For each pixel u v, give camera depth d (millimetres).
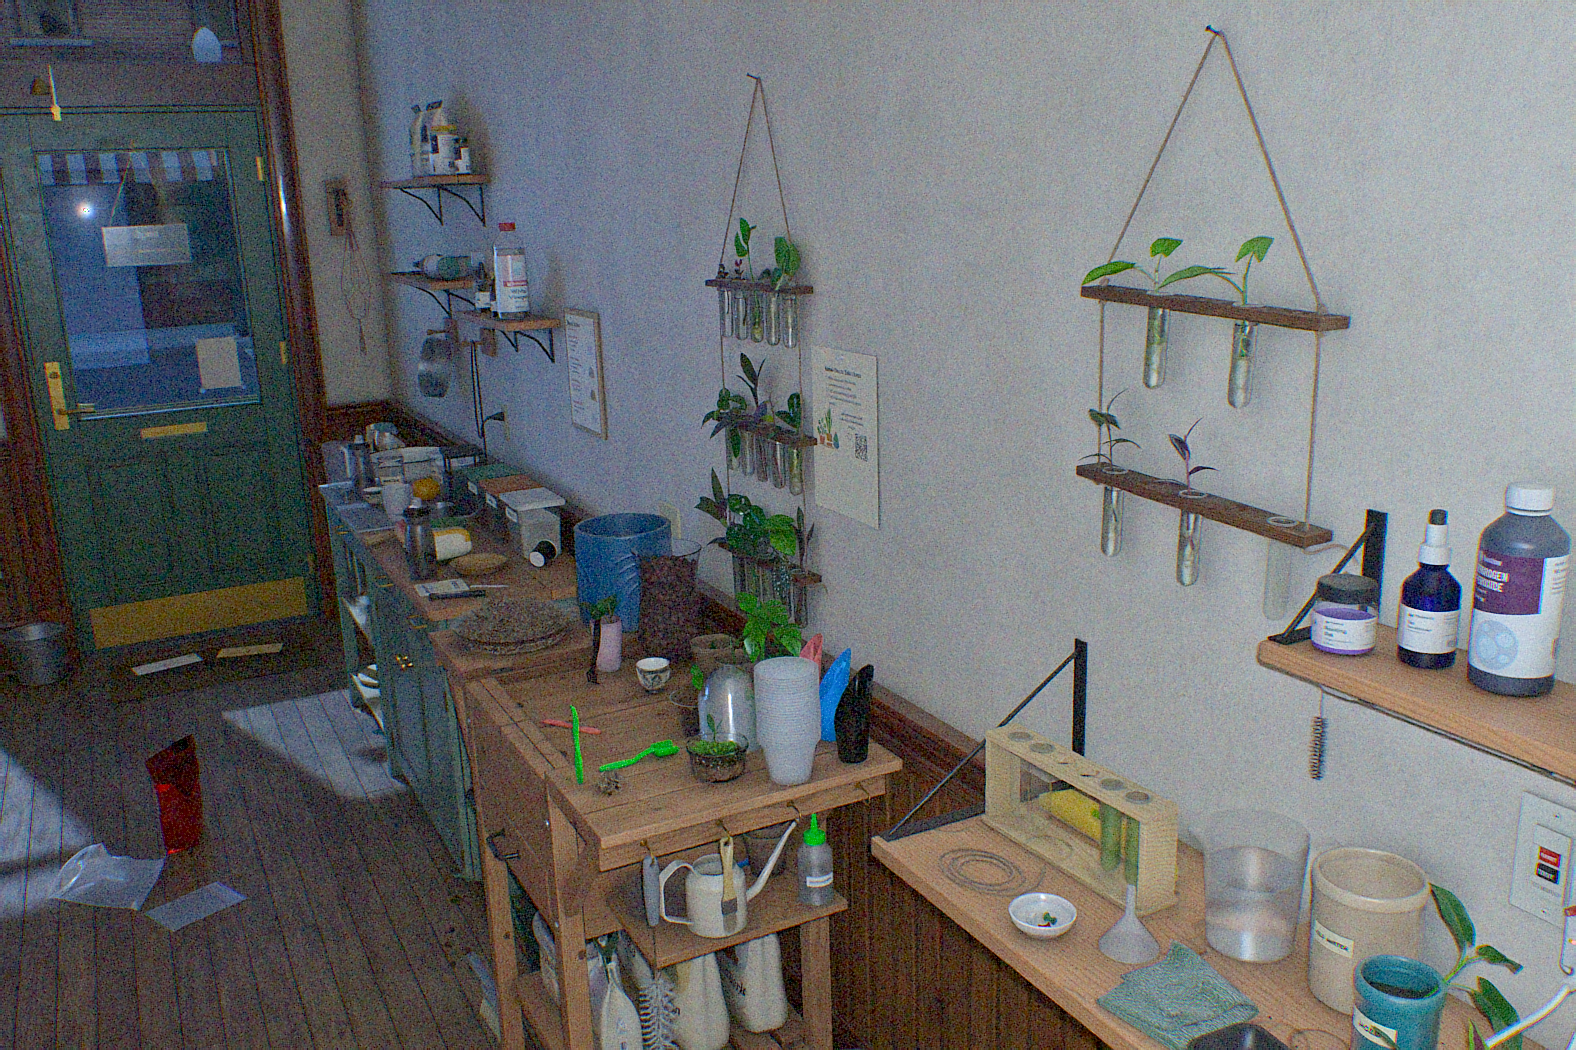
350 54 5255
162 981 3040
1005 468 1802
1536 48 1067
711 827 1945
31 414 4982
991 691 1912
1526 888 1183
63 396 5035
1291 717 1410
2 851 3688
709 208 2523
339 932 3223
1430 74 1154
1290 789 1426
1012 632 1844
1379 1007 1126
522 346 3779
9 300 4871
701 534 2798
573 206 3213
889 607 2138
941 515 1961
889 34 1894
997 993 2004
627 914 2104
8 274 4850
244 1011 2916
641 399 2996
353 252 5194
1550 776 1152
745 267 2422
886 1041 2348
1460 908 1145
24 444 4993
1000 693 1893
